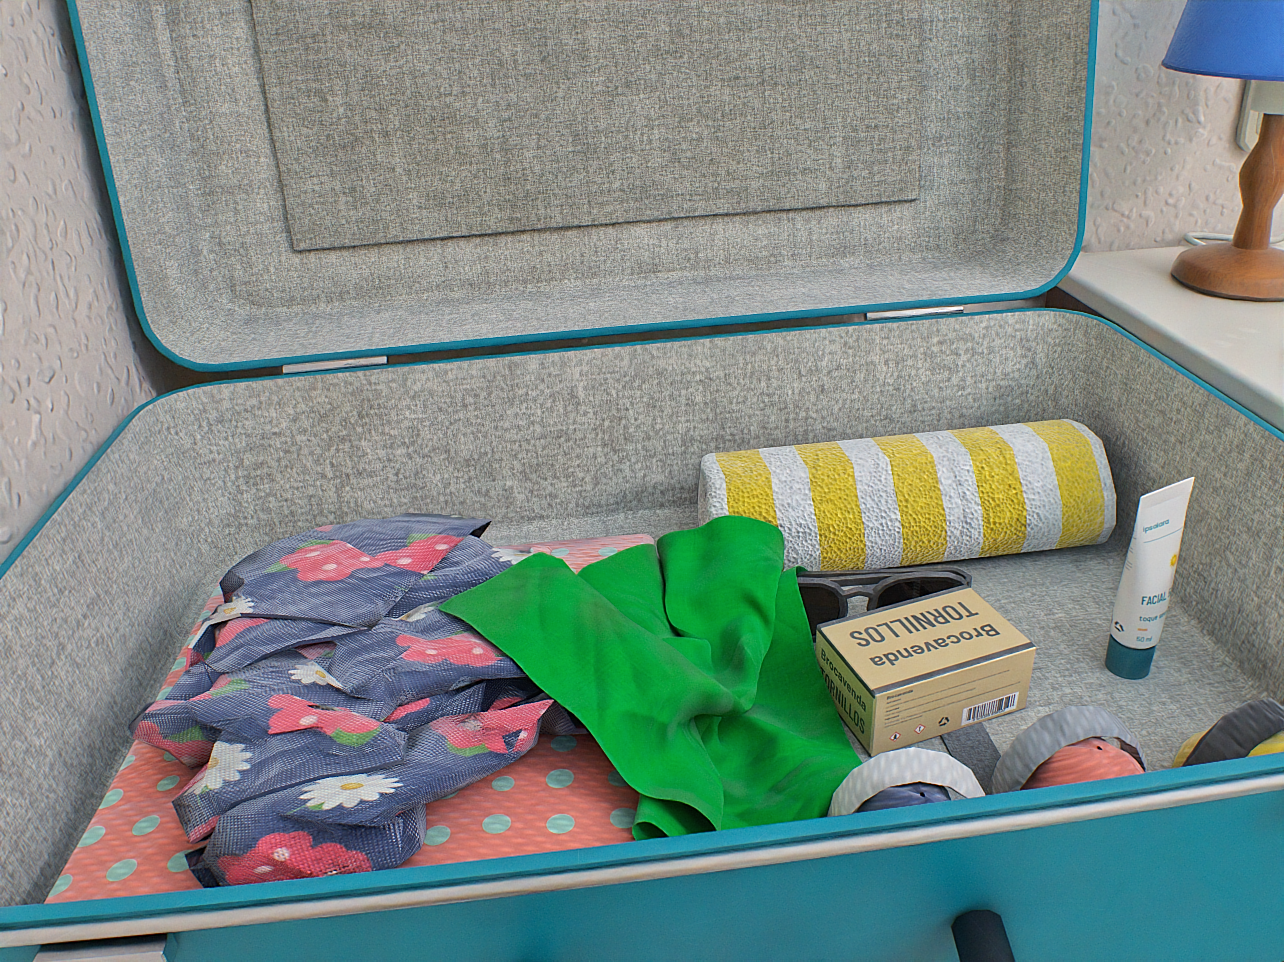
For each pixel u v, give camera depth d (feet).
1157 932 1.153
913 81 2.373
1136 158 2.752
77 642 1.641
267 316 2.427
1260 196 2.373
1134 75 2.640
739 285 2.430
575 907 0.987
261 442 2.182
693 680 1.452
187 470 2.138
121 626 1.794
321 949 0.983
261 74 2.247
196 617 2.075
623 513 2.336
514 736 1.384
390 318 2.360
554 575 1.625
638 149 2.369
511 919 0.987
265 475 2.213
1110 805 0.980
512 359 2.166
